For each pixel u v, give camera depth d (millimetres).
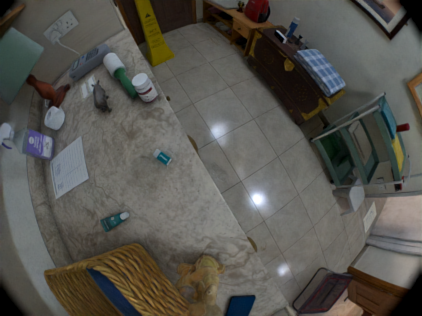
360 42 450
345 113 987
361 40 429
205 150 1265
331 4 423
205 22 1680
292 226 1115
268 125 1315
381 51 314
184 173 332
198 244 297
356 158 756
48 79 381
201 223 308
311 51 829
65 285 151
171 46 1551
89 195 317
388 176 636
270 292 259
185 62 1479
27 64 142
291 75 1008
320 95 840
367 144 743
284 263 1033
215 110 1344
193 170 333
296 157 1250
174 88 1399
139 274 195
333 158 1130
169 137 350
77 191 318
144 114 363
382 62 361
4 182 128
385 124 450
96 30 378
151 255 289
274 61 1081
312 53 822
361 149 737
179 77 1430
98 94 321
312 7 598
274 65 1113
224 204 317
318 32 751
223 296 262
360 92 717
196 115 1333
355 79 703
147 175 331
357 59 575
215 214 313
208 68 1456
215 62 1477
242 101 1366
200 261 273
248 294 261
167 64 1477
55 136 355
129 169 333
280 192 1185
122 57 417
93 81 396
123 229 301
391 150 412
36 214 222
